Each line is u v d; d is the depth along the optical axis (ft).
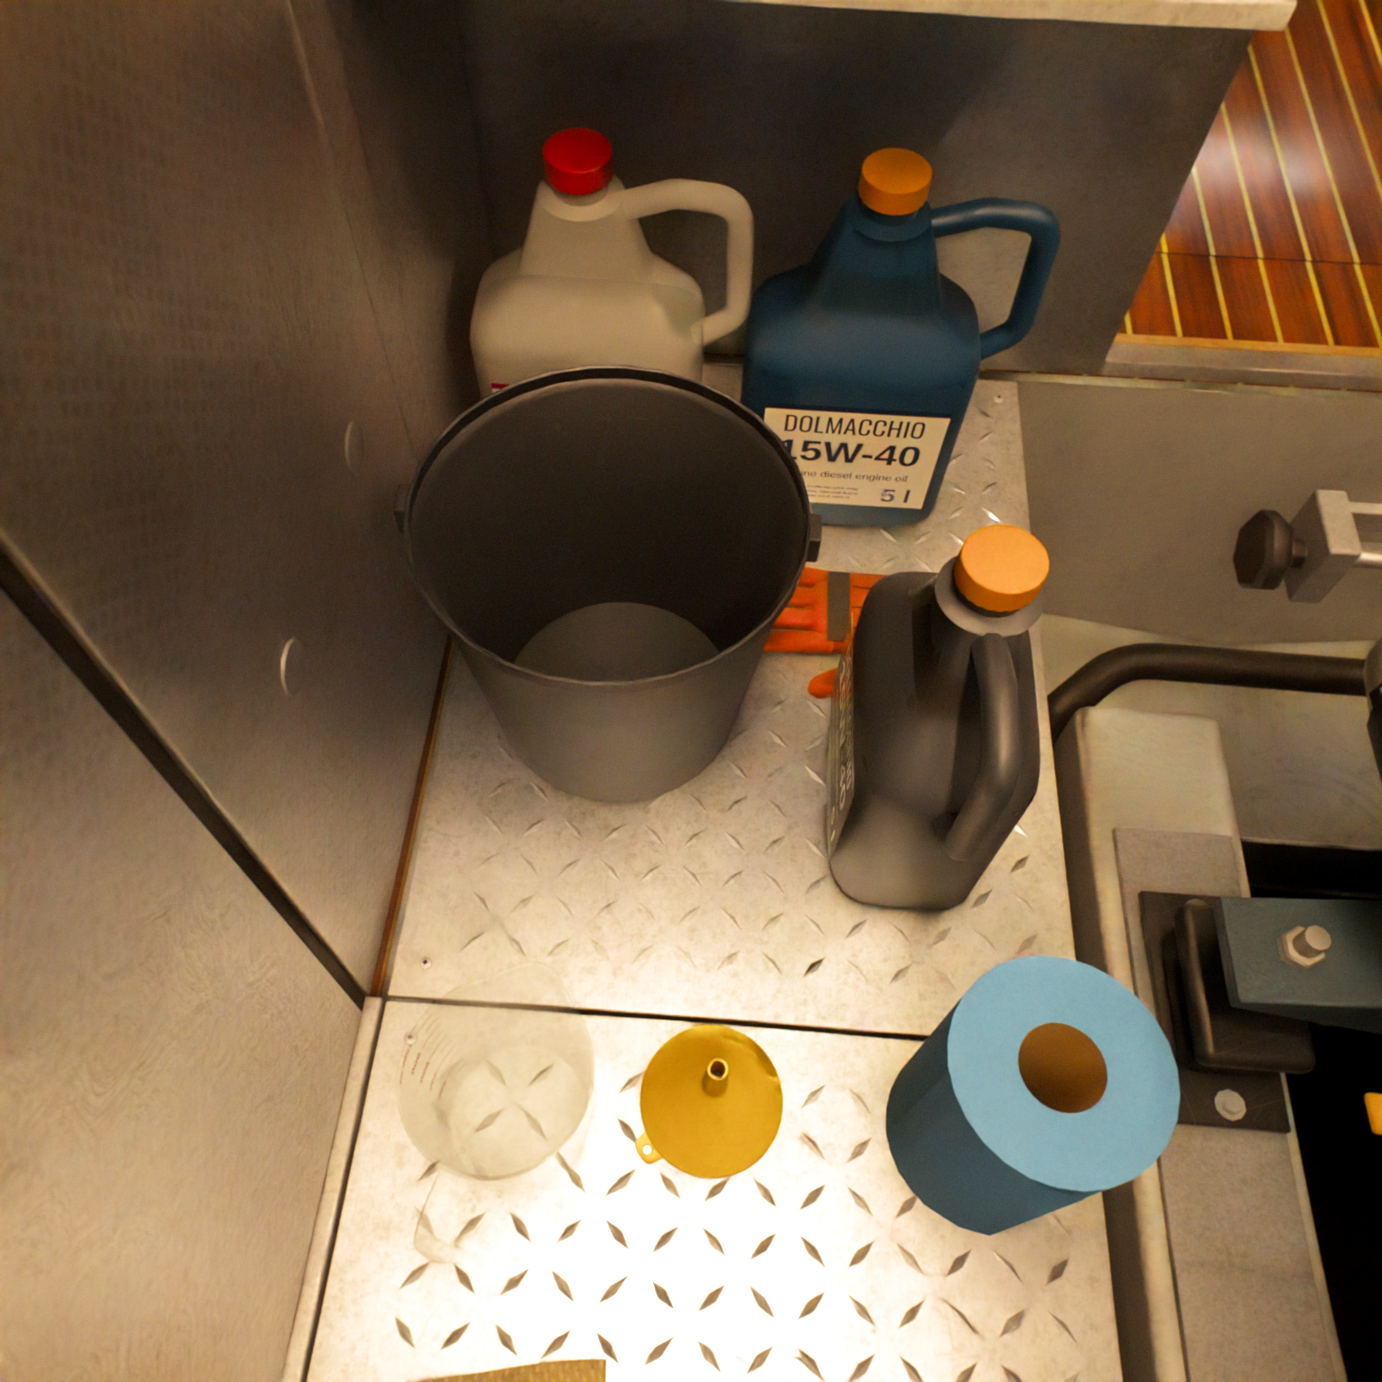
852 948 2.855
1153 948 2.848
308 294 2.051
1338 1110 3.425
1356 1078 3.472
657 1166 2.597
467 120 3.146
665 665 3.239
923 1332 2.448
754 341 3.041
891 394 3.033
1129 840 3.019
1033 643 3.321
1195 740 3.202
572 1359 2.410
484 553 2.893
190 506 1.649
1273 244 4.198
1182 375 3.835
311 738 2.214
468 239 3.243
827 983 2.810
